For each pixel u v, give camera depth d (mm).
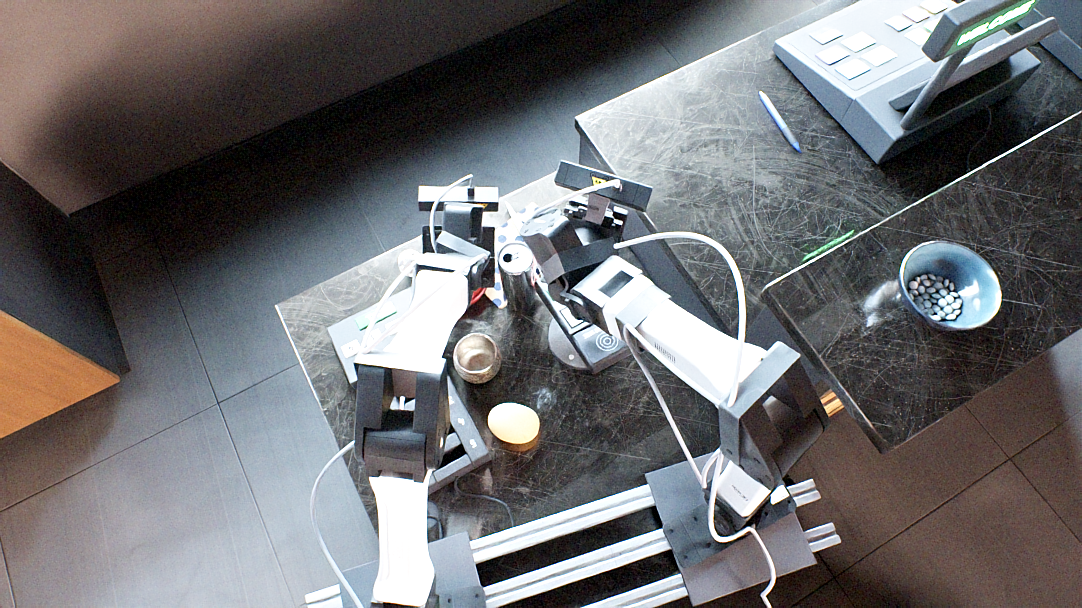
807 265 888
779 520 1049
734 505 892
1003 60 1194
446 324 850
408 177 2258
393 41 2179
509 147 2308
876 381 824
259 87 2063
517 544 1040
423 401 744
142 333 2031
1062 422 1924
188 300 2076
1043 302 867
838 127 1227
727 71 1280
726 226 1143
